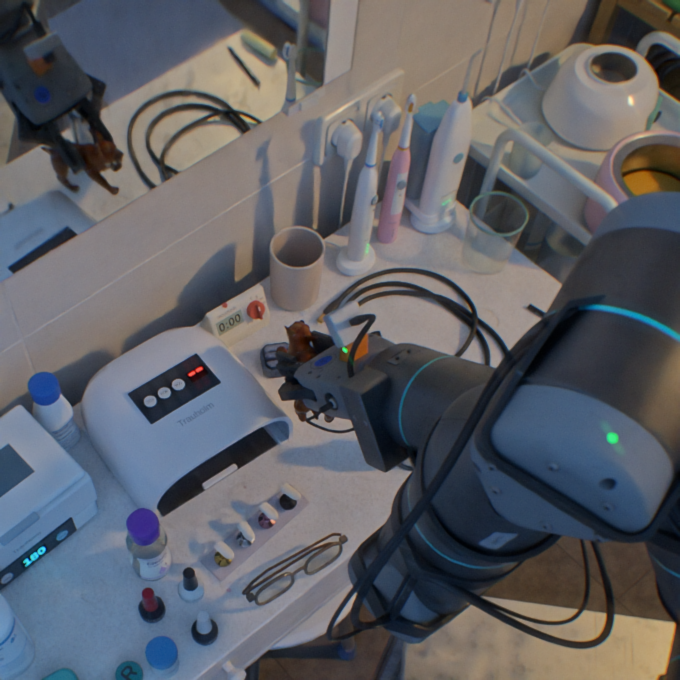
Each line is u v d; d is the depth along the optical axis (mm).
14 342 1157
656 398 473
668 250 500
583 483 473
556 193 1365
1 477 1081
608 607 775
